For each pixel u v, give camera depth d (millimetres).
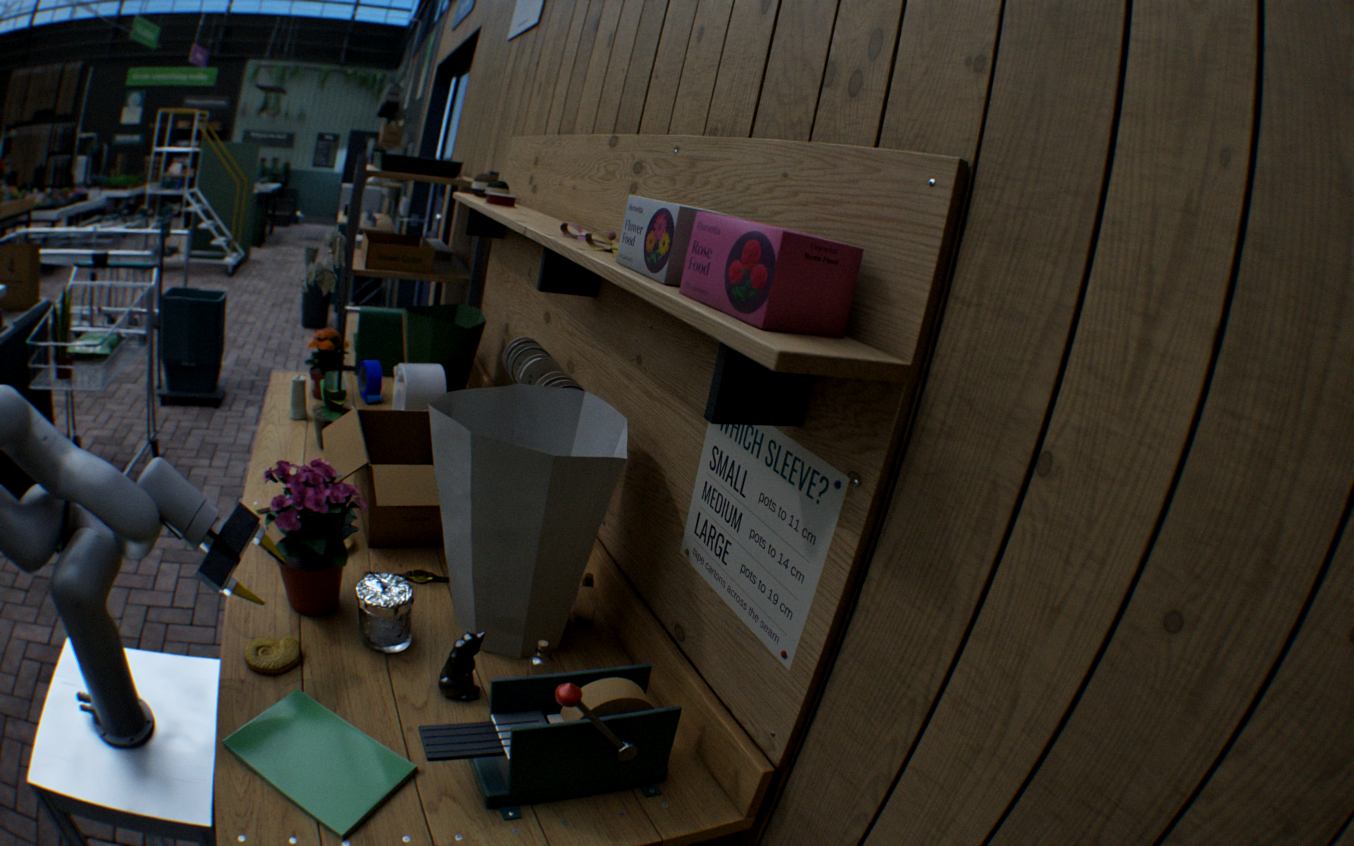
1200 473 435
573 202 1577
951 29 658
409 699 914
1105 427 516
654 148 1221
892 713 696
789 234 663
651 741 845
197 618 1957
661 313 1160
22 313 1924
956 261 673
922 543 686
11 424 524
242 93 10905
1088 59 514
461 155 3174
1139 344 490
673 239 841
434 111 5018
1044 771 521
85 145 9201
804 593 812
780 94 929
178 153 10567
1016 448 595
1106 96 503
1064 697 519
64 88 8281
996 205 619
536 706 854
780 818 843
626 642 1177
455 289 2934
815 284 698
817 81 859
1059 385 568
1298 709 326
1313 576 339
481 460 941
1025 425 587
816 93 860
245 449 3273
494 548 997
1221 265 422
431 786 766
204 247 7371
